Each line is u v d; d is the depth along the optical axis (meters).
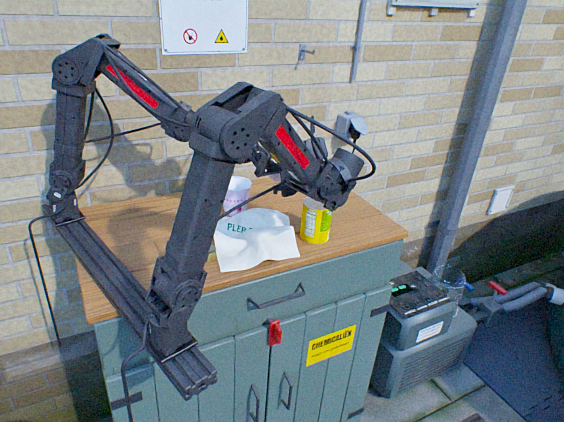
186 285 0.664
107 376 0.928
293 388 1.252
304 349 1.188
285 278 1.019
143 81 0.893
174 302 0.662
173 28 1.085
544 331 2.132
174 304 0.663
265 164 0.979
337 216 1.213
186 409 1.071
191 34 1.112
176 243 0.656
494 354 1.978
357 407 1.496
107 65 0.870
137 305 0.806
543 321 2.196
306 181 0.768
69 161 0.965
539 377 1.877
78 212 1.055
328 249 1.064
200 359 0.705
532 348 2.026
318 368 1.265
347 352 1.299
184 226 0.643
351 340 1.278
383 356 1.651
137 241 1.046
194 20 1.100
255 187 1.342
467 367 1.915
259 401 1.129
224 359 1.051
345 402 1.438
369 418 1.664
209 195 0.627
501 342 2.047
